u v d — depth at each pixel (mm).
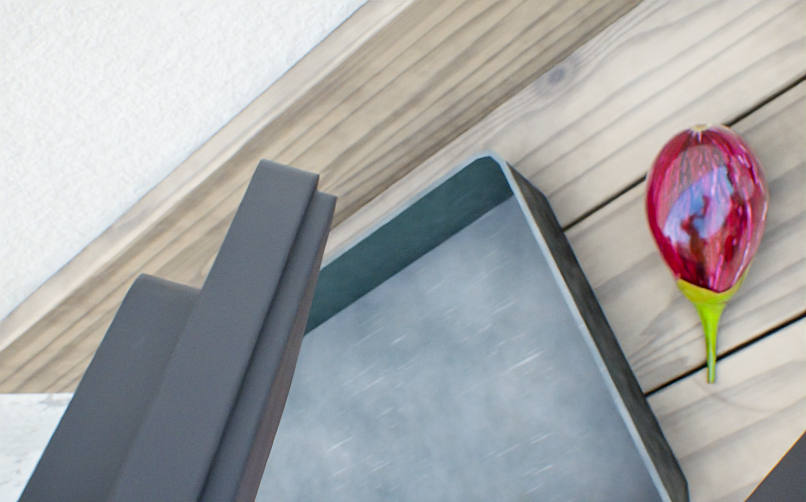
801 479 94
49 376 718
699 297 490
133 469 60
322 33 511
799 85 496
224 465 63
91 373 75
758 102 509
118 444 71
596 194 557
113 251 587
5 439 876
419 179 630
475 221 599
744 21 515
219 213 590
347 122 549
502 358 581
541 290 569
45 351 677
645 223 539
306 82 505
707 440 511
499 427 579
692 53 530
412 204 565
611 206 551
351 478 640
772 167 501
